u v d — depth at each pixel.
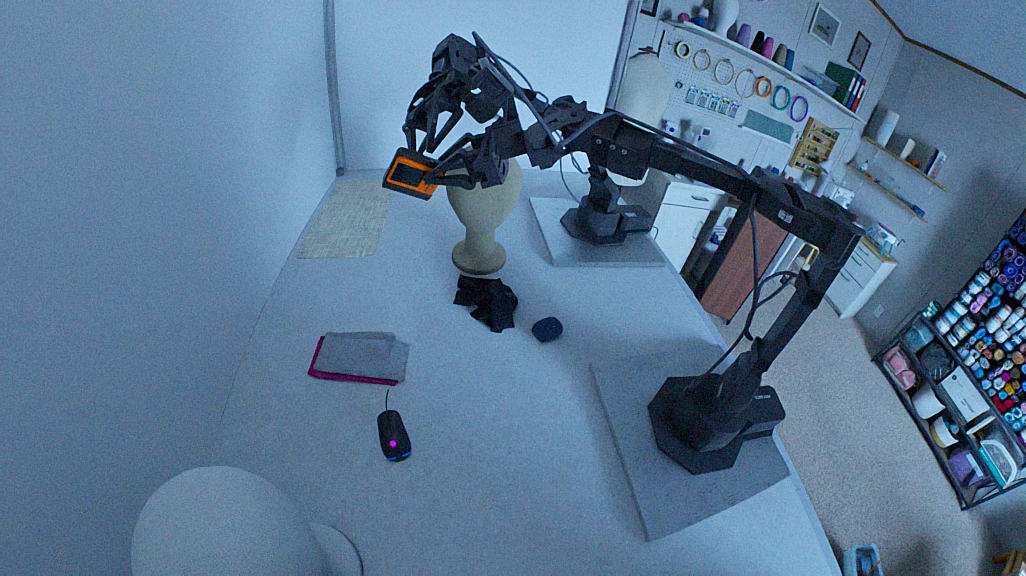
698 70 1.709
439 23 0.868
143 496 0.206
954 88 1.074
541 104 0.610
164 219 0.308
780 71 1.607
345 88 0.944
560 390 0.598
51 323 0.128
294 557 0.170
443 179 0.420
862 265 2.051
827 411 1.557
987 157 0.960
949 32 0.795
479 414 0.542
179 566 0.100
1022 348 0.704
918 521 0.899
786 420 1.504
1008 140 0.769
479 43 0.317
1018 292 0.746
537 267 0.853
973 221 1.162
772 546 0.379
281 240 0.714
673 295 0.847
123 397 0.216
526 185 1.202
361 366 0.547
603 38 0.983
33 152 0.094
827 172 2.163
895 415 1.527
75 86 0.120
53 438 0.110
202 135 0.368
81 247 0.167
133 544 0.096
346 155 1.118
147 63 0.210
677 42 1.578
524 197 1.128
